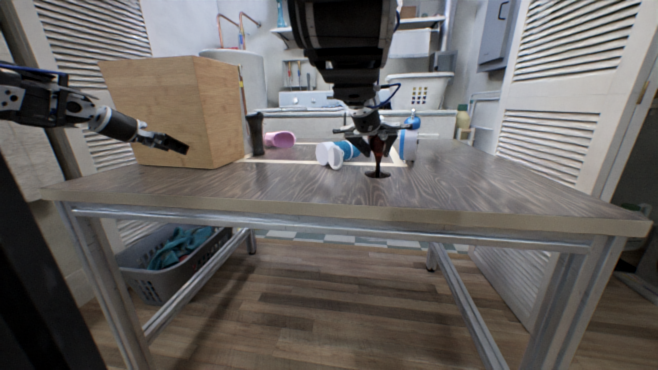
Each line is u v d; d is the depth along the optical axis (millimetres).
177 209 492
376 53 215
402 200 425
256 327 991
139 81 602
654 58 582
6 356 89
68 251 1073
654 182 1435
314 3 164
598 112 685
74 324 110
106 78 624
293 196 453
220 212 477
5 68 253
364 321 1008
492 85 1524
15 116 292
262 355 881
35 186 868
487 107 1576
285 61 2102
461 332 955
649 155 1463
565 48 793
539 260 896
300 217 449
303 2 162
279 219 471
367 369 829
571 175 778
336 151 620
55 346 105
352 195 452
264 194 465
